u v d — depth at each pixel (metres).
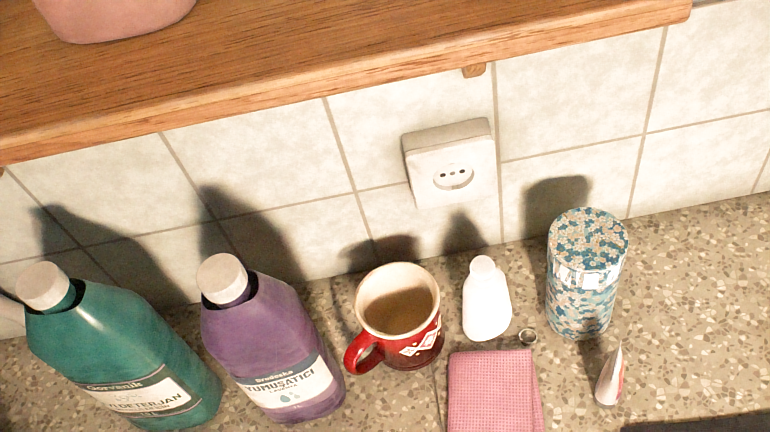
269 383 0.609
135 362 0.587
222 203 0.671
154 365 0.605
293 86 0.334
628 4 0.321
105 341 0.557
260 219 0.699
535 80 0.589
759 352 0.665
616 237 0.604
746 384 0.649
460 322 0.741
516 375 0.683
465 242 0.781
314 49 0.338
